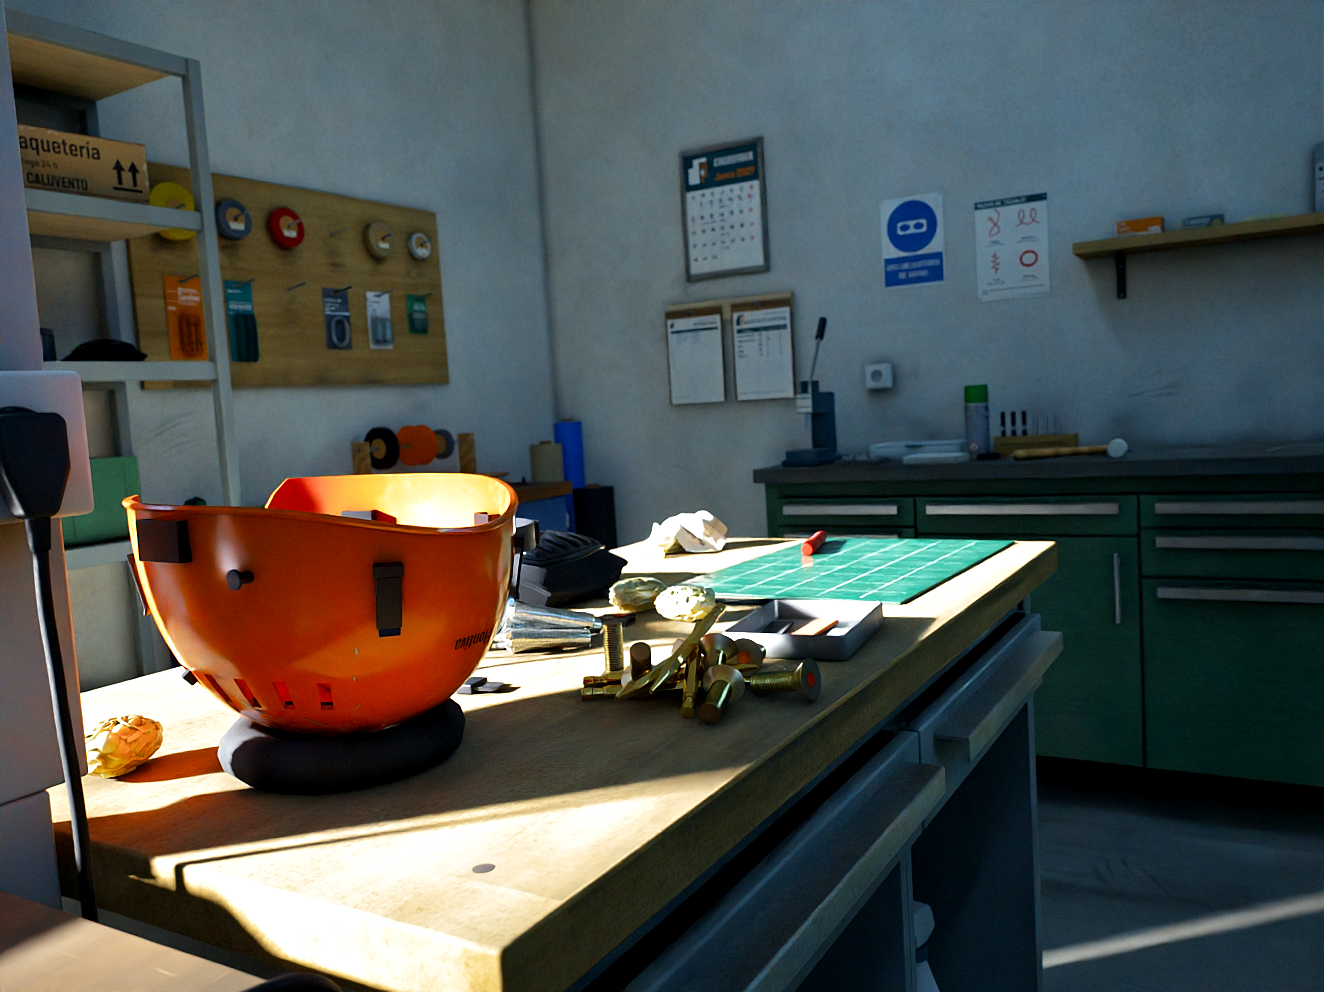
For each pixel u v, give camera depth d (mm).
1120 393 3058
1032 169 3116
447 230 3573
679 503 3849
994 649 1239
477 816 589
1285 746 2442
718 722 733
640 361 3871
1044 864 2430
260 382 2900
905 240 3327
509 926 460
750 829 638
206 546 591
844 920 799
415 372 3410
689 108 3664
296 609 587
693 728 723
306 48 3071
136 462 2183
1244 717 2479
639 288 3841
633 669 784
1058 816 2692
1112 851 2474
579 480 3762
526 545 975
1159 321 2987
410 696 631
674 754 672
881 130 3332
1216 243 2879
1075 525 2627
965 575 1241
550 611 986
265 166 2944
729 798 615
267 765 635
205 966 442
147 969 442
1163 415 3006
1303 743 2423
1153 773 2941
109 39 2111
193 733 788
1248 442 2876
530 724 756
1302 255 2797
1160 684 2565
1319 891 2225
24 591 577
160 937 669
